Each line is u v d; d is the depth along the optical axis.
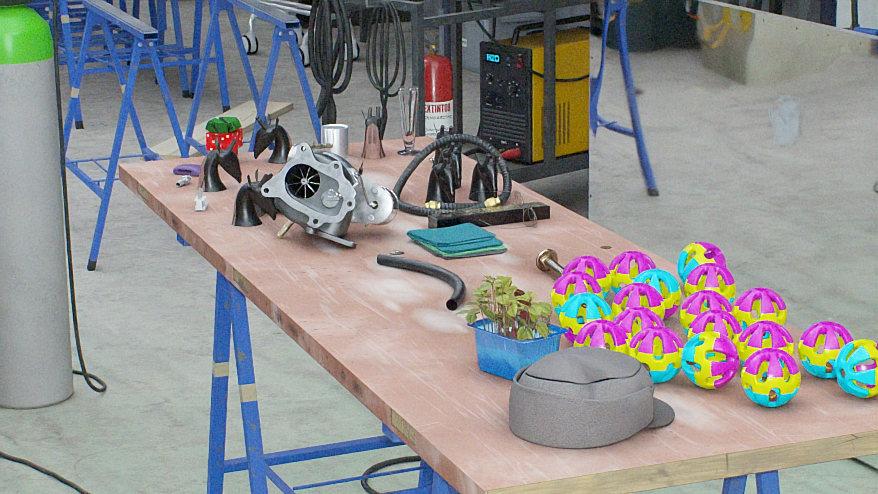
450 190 4.103
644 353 3.020
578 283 3.317
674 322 3.351
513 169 7.355
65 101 9.883
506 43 7.424
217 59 9.529
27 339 5.509
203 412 5.527
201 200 4.114
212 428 4.385
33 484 5.031
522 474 2.702
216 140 4.307
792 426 2.867
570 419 2.779
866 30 6.490
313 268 3.696
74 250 7.183
